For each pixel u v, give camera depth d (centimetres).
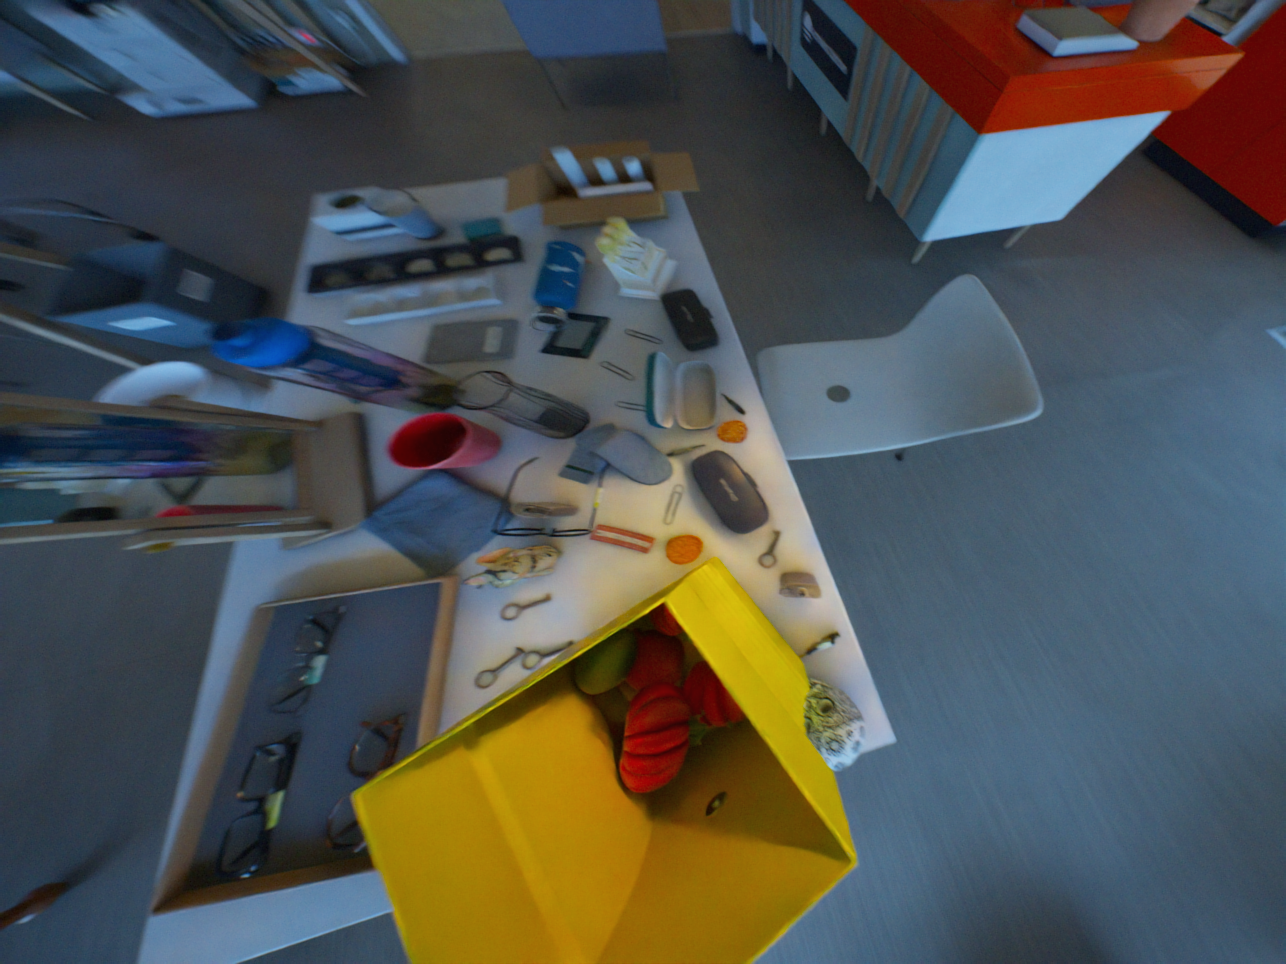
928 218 145.2
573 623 52.3
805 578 51.6
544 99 235.6
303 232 180.7
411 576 54.4
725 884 26.3
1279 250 191.2
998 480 135.2
